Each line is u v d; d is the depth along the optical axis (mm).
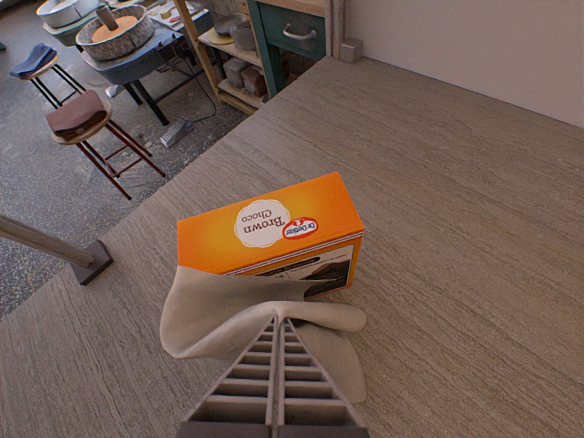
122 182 1646
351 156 455
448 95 487
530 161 390
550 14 341
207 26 1631
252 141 517
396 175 420
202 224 217
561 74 376
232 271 197
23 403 344
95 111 1169
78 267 425
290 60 1720
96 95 1262
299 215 205
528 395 261
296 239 195
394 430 267
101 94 2258
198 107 1899
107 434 309
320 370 119
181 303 205
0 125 2329
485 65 438
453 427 259
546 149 395
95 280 421
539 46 372
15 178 1879
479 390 270
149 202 485
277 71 1082
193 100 1955
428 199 389
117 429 310
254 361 128
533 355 276
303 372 119
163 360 341
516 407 258
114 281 414
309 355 129
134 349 355
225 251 201
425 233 364
